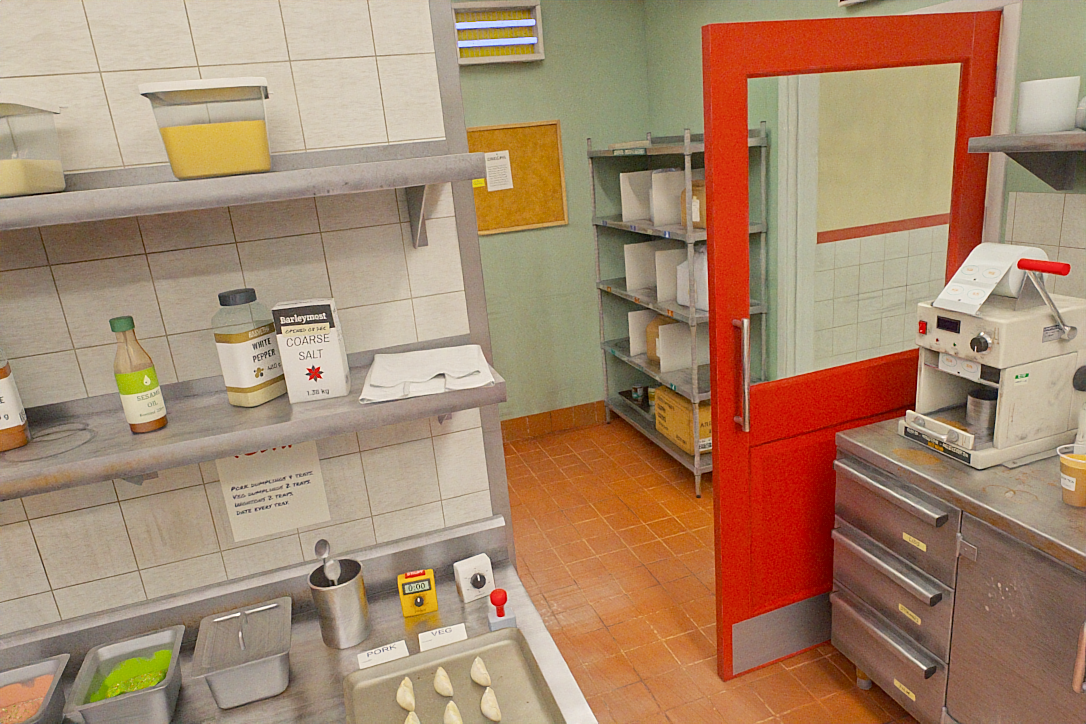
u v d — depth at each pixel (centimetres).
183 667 137.8
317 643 141.0
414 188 128.0
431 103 137.3
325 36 128.9
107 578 140.5
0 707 126.0
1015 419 181.8
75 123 120.5
